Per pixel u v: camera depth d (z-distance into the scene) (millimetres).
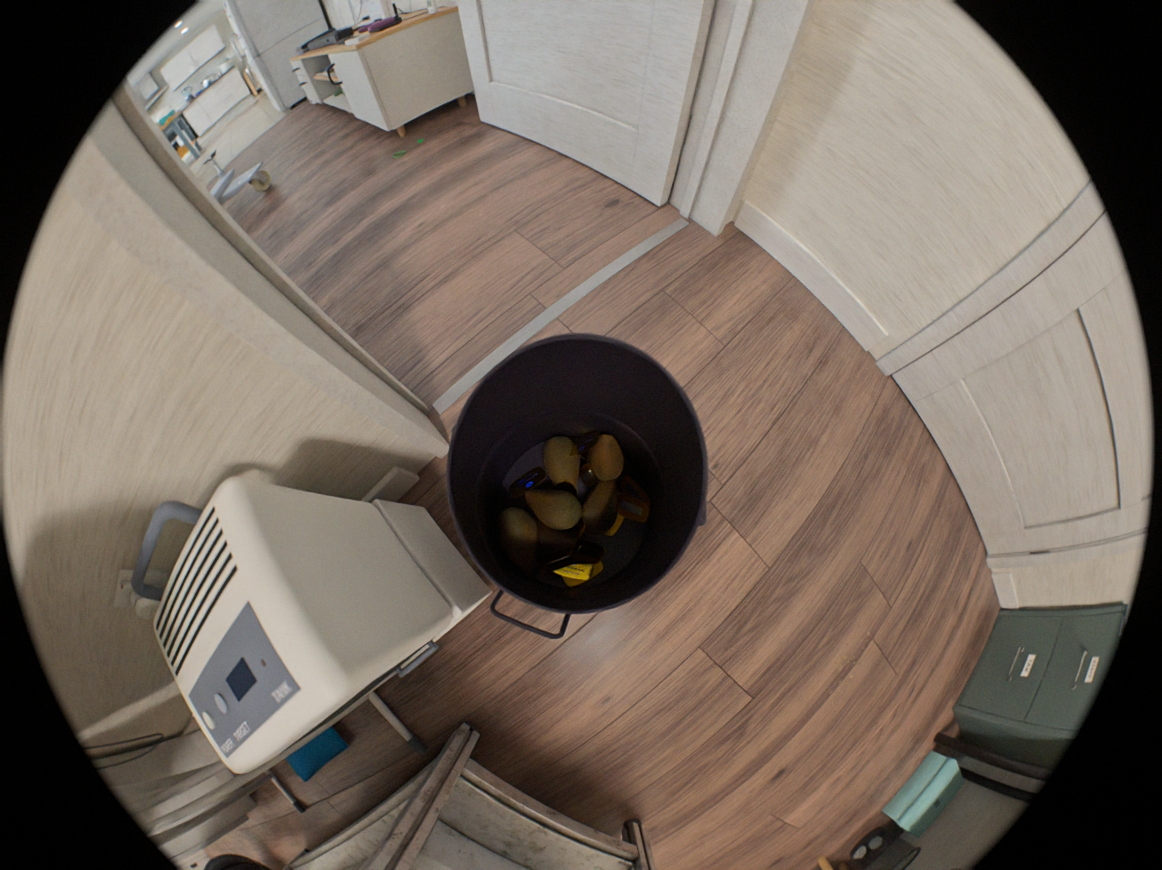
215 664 149
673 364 712
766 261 785
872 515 634
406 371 712
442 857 276
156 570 202
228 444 247
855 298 659
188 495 222
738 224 799
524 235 795
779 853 403
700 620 597
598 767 523
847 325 732
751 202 720
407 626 287
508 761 526
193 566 168
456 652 583
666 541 396
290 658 159
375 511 417
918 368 611
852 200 490
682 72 426
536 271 767
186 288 119
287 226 864
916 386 645
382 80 649
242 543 177
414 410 591
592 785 511
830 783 465
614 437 556
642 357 255
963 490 623
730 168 597
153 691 214
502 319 737
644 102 552
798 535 629
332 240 823
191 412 186
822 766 486
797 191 590
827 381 707
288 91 1120
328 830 412
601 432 591
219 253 147
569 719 553
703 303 748
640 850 370
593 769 522
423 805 279
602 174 857
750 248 794
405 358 719
